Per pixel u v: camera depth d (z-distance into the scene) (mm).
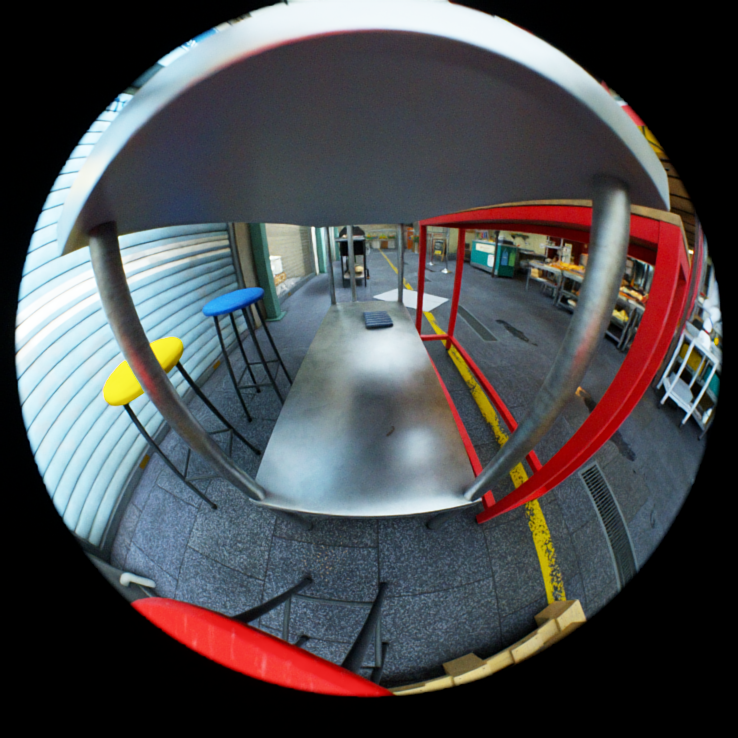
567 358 126
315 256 4483
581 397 898
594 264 84
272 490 332
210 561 300
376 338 900
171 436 784
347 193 284
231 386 1232
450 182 201
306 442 451
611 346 1376
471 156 111
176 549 270
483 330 1837
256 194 198
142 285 676
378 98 51
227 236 1472
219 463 223
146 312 730
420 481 355
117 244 75
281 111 52
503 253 3966
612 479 358
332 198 314
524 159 86
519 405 972
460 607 215
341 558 431
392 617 224
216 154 72
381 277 4019
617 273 68
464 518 523
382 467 392
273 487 339
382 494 336
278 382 1279
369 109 62
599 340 98
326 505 315
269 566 364
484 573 309
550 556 252
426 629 162
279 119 59
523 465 654
